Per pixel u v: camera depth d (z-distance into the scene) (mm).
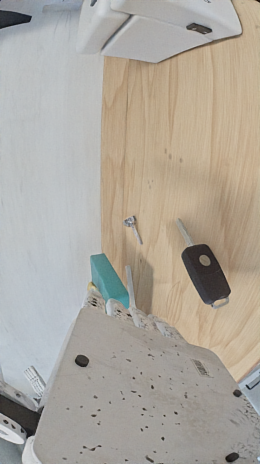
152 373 63
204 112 196
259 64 106
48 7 179
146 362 69
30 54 261
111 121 384
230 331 208
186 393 57
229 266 206
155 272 379
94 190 463
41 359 676
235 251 196
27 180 395
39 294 536
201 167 224
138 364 66
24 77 286
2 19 144
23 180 392
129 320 126
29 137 355
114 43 169
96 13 99
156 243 359
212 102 180
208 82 174
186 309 295
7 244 439
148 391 53
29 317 560
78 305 607
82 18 145
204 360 86
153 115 295
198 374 72
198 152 223
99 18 106
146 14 98
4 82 274
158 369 67
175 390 57
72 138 390
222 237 211
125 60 322
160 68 243
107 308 166
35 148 371
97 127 398
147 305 436
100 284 358
